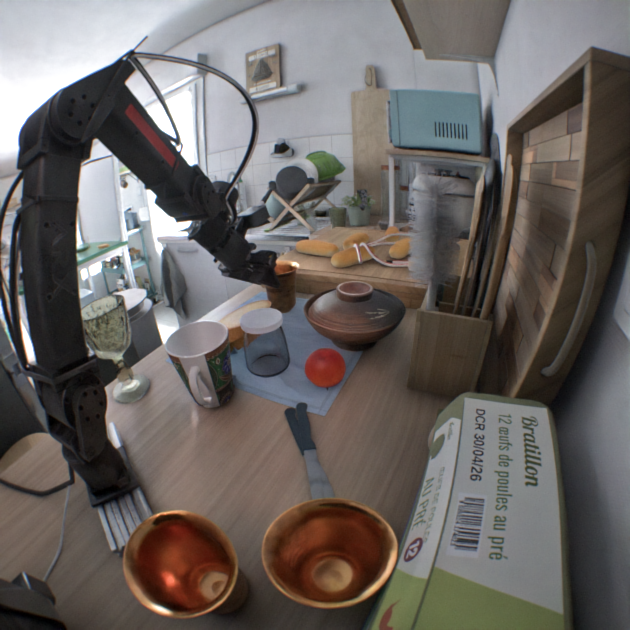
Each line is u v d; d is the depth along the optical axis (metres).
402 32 1.135
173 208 0.388
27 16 0.585
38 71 1.083
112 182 1.877
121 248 2.028
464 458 0.153
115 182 1.800
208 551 0.180
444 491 0.137
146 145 0.264
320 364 0.405
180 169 0.338
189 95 1.852
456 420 0.185
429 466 0.182
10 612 0.057
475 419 0.180
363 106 1.451
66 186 0.172
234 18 1.392
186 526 0.162
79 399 0.193
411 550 0.120
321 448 0.331
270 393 0.421
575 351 0.178
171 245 1.812
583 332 0.169
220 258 0.493
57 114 0.128
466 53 0.559
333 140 1.658
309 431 0.347
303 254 0.840
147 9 0.989
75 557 0.157
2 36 0.606
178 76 1.688
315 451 0.322
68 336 0.196
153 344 1.569
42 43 0.834
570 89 0.137
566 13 0.127
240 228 0.520
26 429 0.624
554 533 0.090
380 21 1.138
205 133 1.980
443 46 0.547
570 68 0.113
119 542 0.177
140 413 0.375
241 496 0.270
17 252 0.169
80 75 1.471
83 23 0.856
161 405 0.394
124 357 1.180
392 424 0.358
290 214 1.560
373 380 0.438
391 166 0.978
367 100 1.424
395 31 1.147
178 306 1.948
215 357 0.356
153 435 0.339
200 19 1.324
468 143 0.839
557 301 0.173
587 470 0.133
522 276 0.377
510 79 0.423
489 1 0.282
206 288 1.830
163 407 0.390
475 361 0.353
